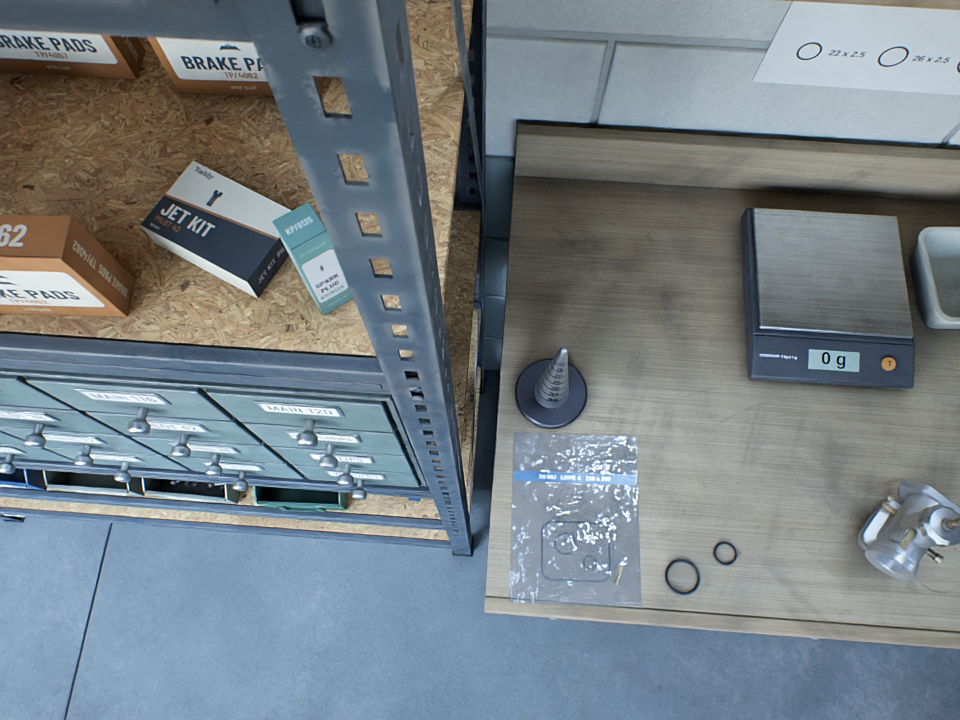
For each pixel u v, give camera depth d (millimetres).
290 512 1274
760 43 786
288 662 1629
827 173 940
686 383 897
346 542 1717
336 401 580
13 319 504
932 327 911
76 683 1617
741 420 881
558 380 806
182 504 1279
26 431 775
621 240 964
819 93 845
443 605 1668
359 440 693
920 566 822
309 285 459
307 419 634
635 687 1609
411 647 1639
